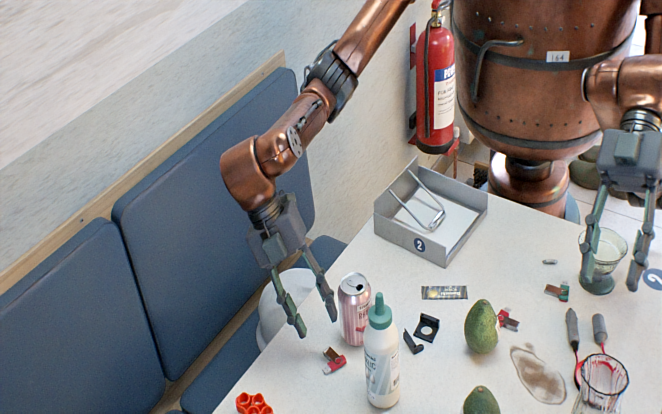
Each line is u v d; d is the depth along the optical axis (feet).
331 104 4.506
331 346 4.353
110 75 4.503
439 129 8.239
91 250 4.503
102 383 4.782
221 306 5.713
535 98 4.749
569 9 4.359
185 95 5.132
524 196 5.542
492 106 4.964
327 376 4.184
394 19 4.780
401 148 8.555
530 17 4.452
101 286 4.618
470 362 4.164
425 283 4.685
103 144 4.586
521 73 4.682
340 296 4.163
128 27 4.537
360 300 4.122
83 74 4.324
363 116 7.536
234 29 5.424
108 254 4.623
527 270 4.688
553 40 4.480
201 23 5.100
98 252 4.552
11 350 4.136
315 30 6.374
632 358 4.079
